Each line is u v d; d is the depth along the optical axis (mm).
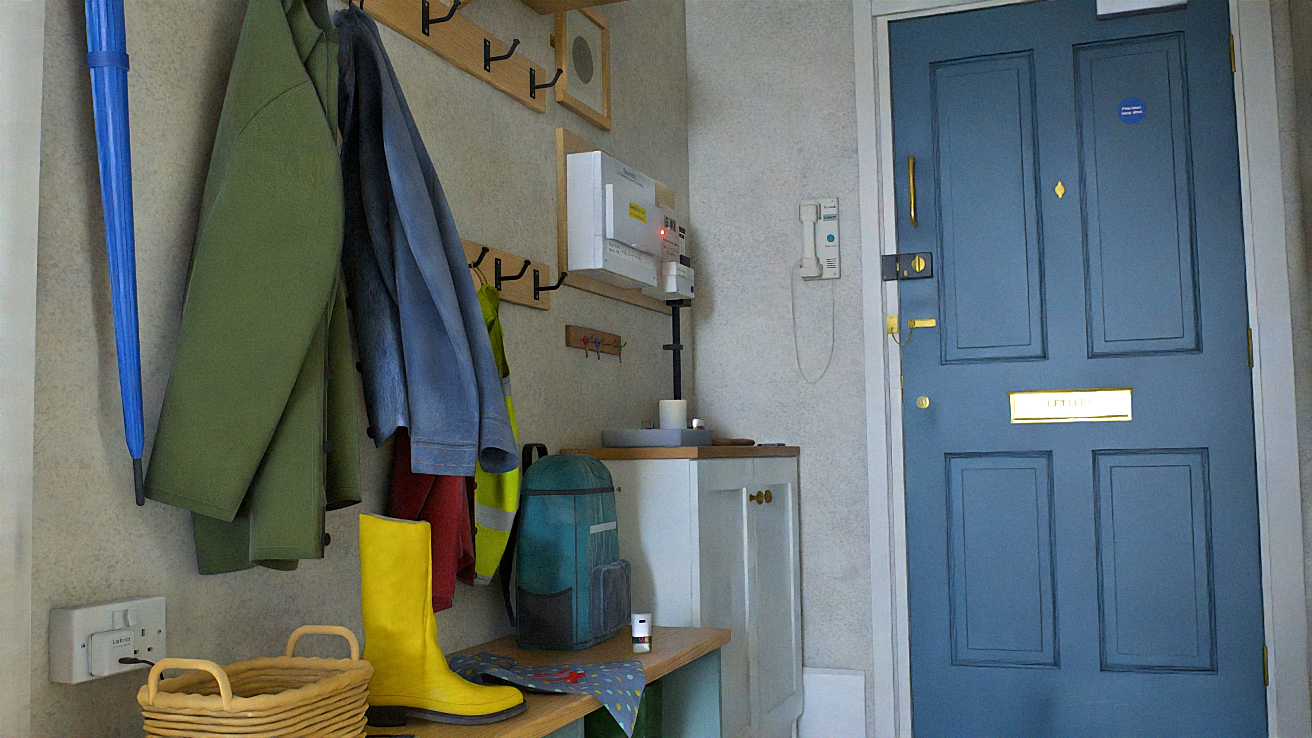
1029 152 3236
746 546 2868
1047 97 3216
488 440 1731
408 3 2120
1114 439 3101
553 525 2205
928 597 3248
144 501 1453
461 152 2311
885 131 3368
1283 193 2986
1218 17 3071
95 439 1444
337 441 1640
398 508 1956
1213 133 3059
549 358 2635
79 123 1440
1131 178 3132
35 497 1358
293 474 1534
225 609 1643
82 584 1415
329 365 1657
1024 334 3207
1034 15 3242
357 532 1941
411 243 1719
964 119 3301
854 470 3340
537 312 2590
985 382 3229
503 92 2475
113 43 1414
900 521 3284
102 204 1430
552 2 2588
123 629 1419
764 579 2993
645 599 2572
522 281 2490
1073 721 3092
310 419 1568
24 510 1313
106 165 1418
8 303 1307
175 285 1582
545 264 2598
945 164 3317
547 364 2624
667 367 3331
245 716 1247
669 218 3179
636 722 2095
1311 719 2888
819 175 3430
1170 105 3108
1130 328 3110
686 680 2423
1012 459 3202
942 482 3254
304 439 1555
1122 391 3094
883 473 3292
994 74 3278
